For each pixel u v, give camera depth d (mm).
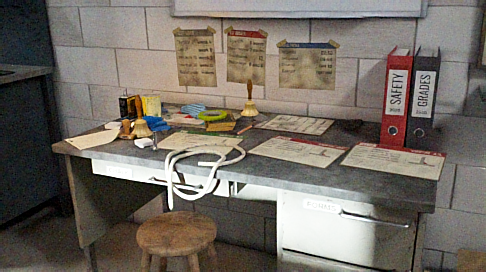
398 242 1236
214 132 1752
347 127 1748
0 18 2514
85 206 1793
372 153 1476
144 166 1499
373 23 1753
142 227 1672
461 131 1742
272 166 1404
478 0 1591
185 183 1475
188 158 1484
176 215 1757
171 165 1432
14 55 2556
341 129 1758
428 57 1418
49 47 2431
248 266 2182
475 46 1636
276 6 1875
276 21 1907
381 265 1278
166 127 1815
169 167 1434
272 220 2218
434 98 1447
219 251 2310
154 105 1922
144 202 2164
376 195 1201
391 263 1264
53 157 2605
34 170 2497
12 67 2479
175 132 1752
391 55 1460
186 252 1532
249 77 2032
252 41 1974
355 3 1747
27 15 2426
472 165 1764
